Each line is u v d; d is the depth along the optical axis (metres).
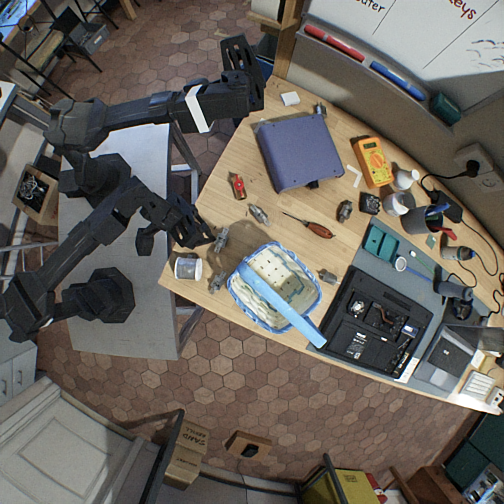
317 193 0.554
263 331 0.571
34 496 0.563
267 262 0.553
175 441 1.094
